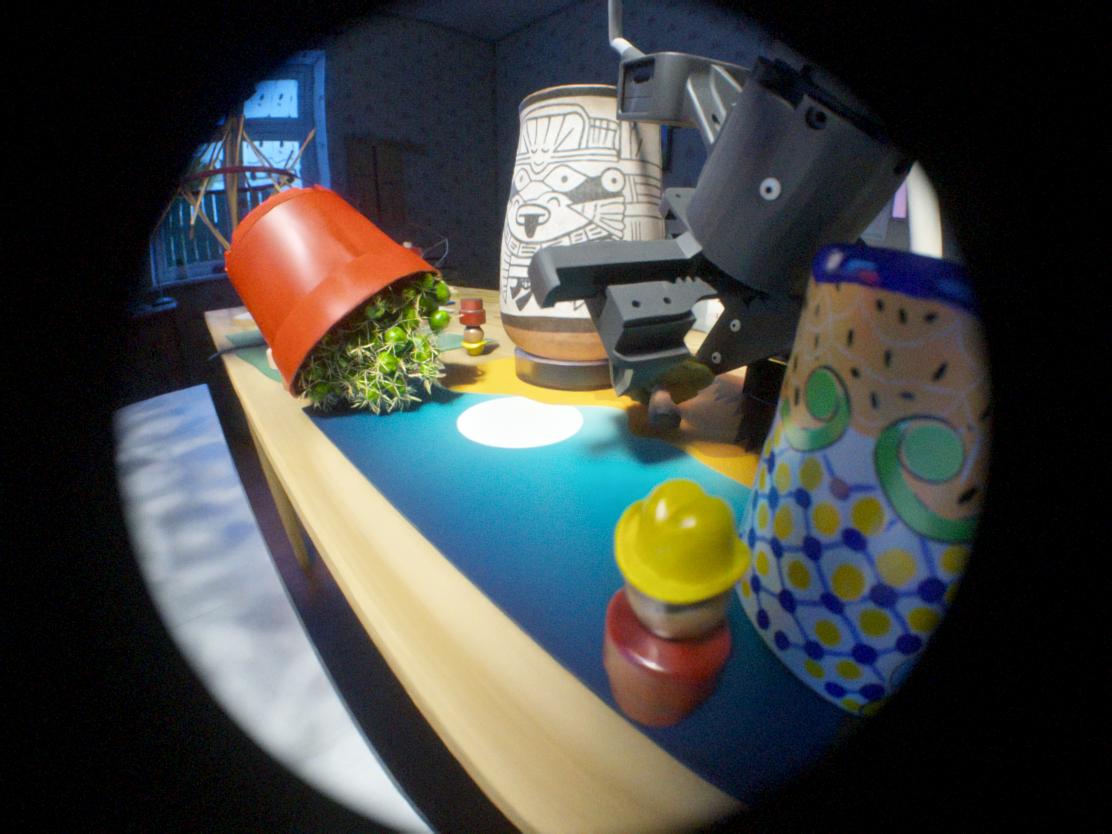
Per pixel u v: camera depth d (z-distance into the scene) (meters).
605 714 0.082
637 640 0.072
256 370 0.341
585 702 0.085
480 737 0.077
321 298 0.192
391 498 0.156
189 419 0.309
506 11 2.210
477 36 2.553
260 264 0.195
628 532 0.074
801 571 0.081
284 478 0.177
